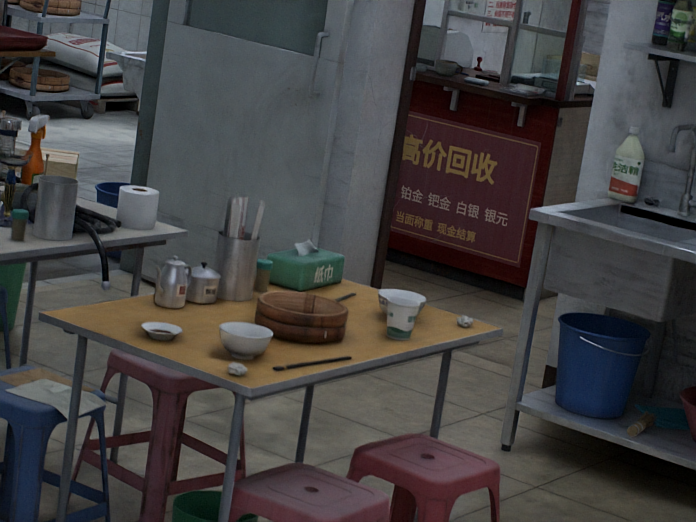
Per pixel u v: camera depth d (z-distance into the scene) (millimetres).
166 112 7231
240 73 6969
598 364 5767
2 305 5191
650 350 6231
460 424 6125
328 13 6677
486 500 5419
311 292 4555
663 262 5556
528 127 7933
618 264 5644
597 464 5922
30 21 11774
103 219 4950
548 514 5380
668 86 6096
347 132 6870
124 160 9958
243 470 4816
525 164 7957
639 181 6119
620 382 5804
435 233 8256
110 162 9838
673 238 6002
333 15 6663
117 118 11322
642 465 5984
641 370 6258
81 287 7146
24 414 4197
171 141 7225
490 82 8162
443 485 4134
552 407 5873
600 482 5745
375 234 7114
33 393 4310
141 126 7385
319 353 4014
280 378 3781
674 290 5602
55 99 10809
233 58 6986
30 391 4321
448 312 4566
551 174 7943
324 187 6786
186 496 4479
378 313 4448
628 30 6170
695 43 6036
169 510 4953
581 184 6325
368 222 7052
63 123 10840
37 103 10739
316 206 6781
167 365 3798
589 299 5713
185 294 4217
